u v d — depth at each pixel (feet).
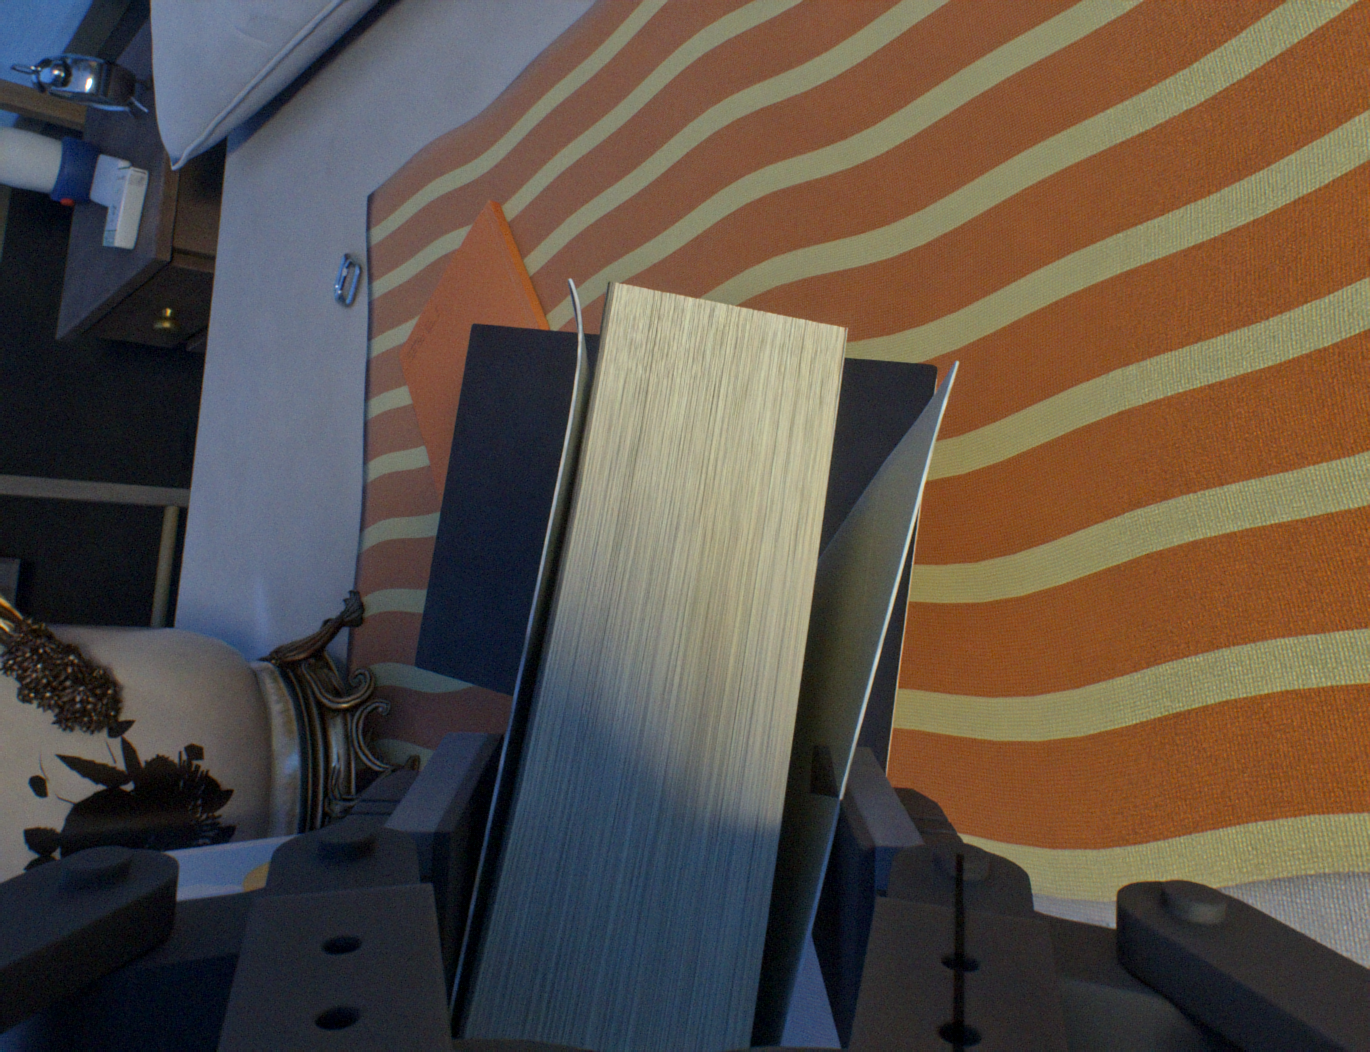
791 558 0.453
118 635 2.447
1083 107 1.475
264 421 3.554
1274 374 1.242
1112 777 1.307
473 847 0.421
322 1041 0.217
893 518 0.512
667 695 0.430
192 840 2.233
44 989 0.286
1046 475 1.430
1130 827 1.283
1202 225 1.329
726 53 2.065
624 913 0.401
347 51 3.512
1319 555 1.181
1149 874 1.261
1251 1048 0.290
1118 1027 0.321
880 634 0.446
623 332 0.487
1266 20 1.313
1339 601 1.161
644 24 2.282
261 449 3.535
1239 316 1.280
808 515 0.460
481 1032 0.385
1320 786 1.148
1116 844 1.292
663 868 0.407
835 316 1.751
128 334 5.958
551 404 1.612
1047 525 1.418
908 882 0.341
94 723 2.179
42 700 2.159
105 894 0.314
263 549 3.393
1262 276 1.268
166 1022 0.313
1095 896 1.302
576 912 0.400
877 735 1.312
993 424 1.501
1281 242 1.259
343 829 0.349
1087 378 1.408
